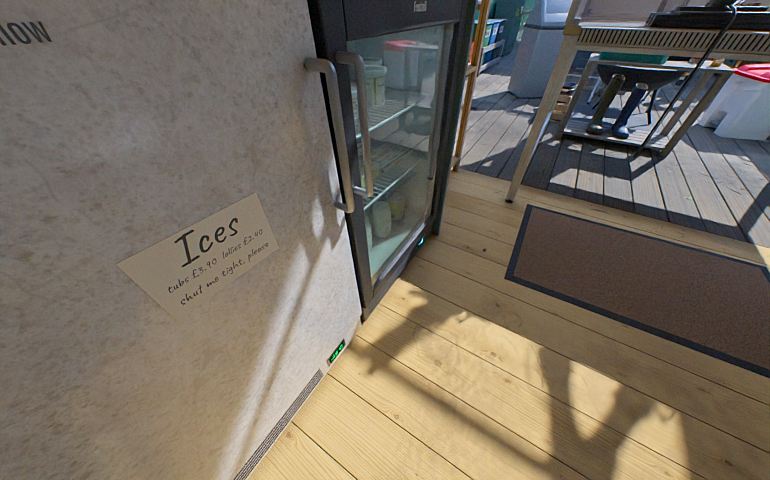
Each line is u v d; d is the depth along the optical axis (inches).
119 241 8.99
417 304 37.31
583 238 46.91
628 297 37.67
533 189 59.32
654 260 42.88
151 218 9.55
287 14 11.06
